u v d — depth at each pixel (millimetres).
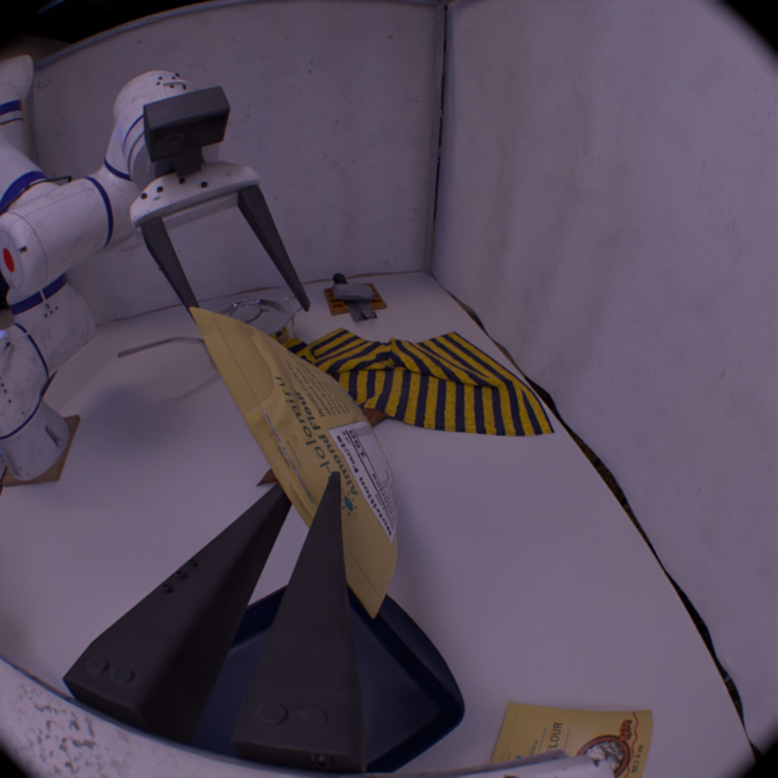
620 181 477
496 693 374
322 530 107
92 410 749
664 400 504
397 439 719
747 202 270
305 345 903
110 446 669
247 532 103
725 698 272
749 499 327
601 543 539
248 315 859
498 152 783
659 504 512
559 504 604
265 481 612
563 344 747
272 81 781
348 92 872
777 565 274
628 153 436
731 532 357
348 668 53
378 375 859
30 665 291
